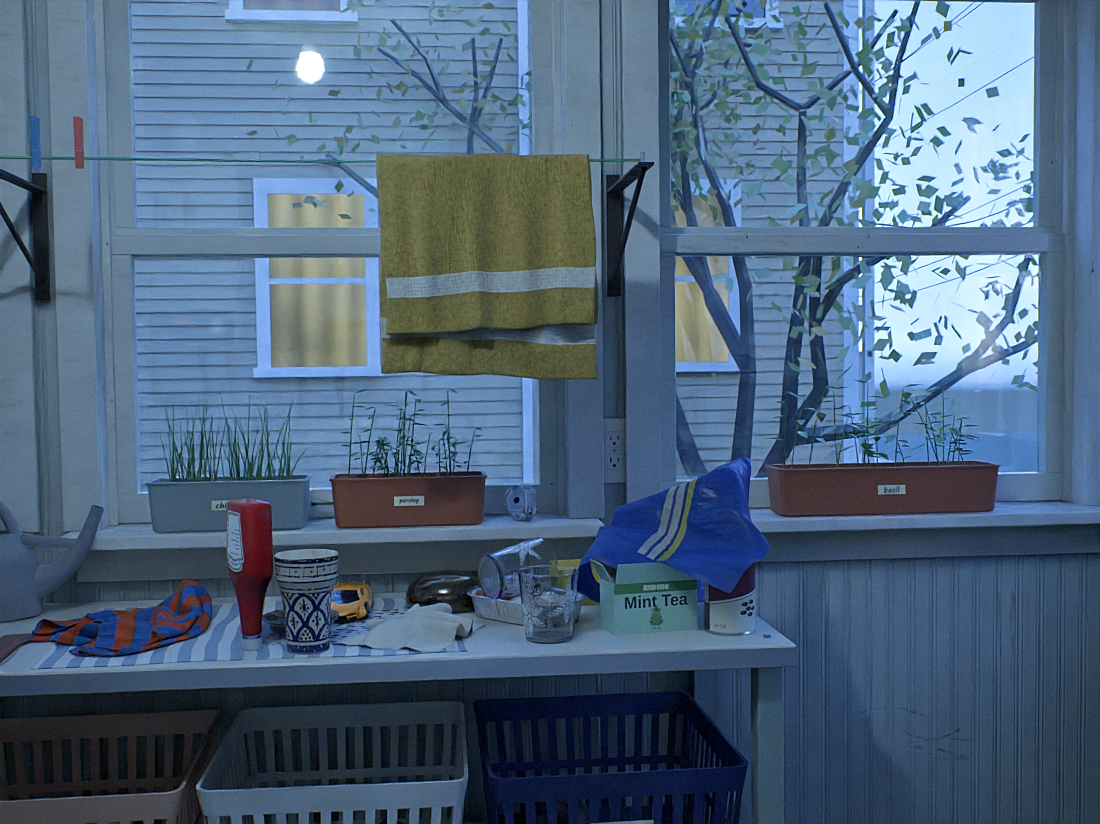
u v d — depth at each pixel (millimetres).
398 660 1658
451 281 1812
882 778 2238
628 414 2146
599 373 2138
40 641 1786
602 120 2132
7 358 2036
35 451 2048
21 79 2018
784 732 2216
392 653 1682
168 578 2081
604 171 2136
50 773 2088
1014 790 2265
